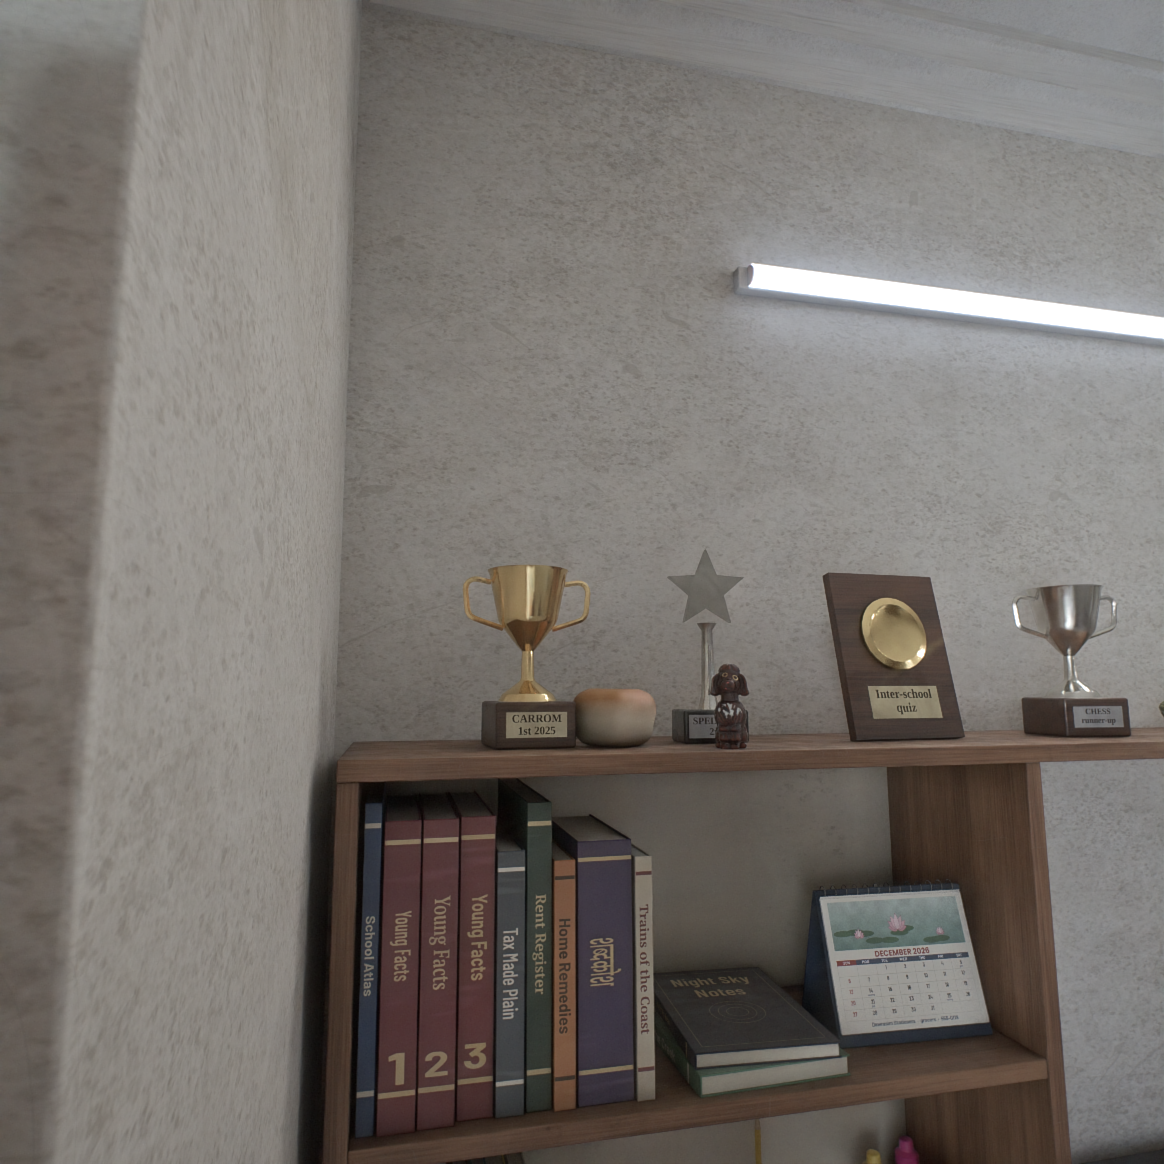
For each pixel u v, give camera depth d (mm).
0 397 175
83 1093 173
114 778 187
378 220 948
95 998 179
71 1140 167
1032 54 1141
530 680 779
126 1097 202
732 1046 703
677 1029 742
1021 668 1076
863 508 1051
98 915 179
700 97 1077
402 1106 624
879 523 1054
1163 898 1080
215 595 285
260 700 386
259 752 387
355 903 626
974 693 1053
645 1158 869
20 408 175
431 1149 612
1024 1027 772
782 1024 749
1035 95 1179
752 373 1039
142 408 200
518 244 986
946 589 1064
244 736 347
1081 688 920
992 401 1123
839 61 1109
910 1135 935
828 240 1094
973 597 1073
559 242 999
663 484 989
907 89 1143
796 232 1084
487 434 944
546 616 772
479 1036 652
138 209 193
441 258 960
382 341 930
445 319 951
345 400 886
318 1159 797
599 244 1012
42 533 173
